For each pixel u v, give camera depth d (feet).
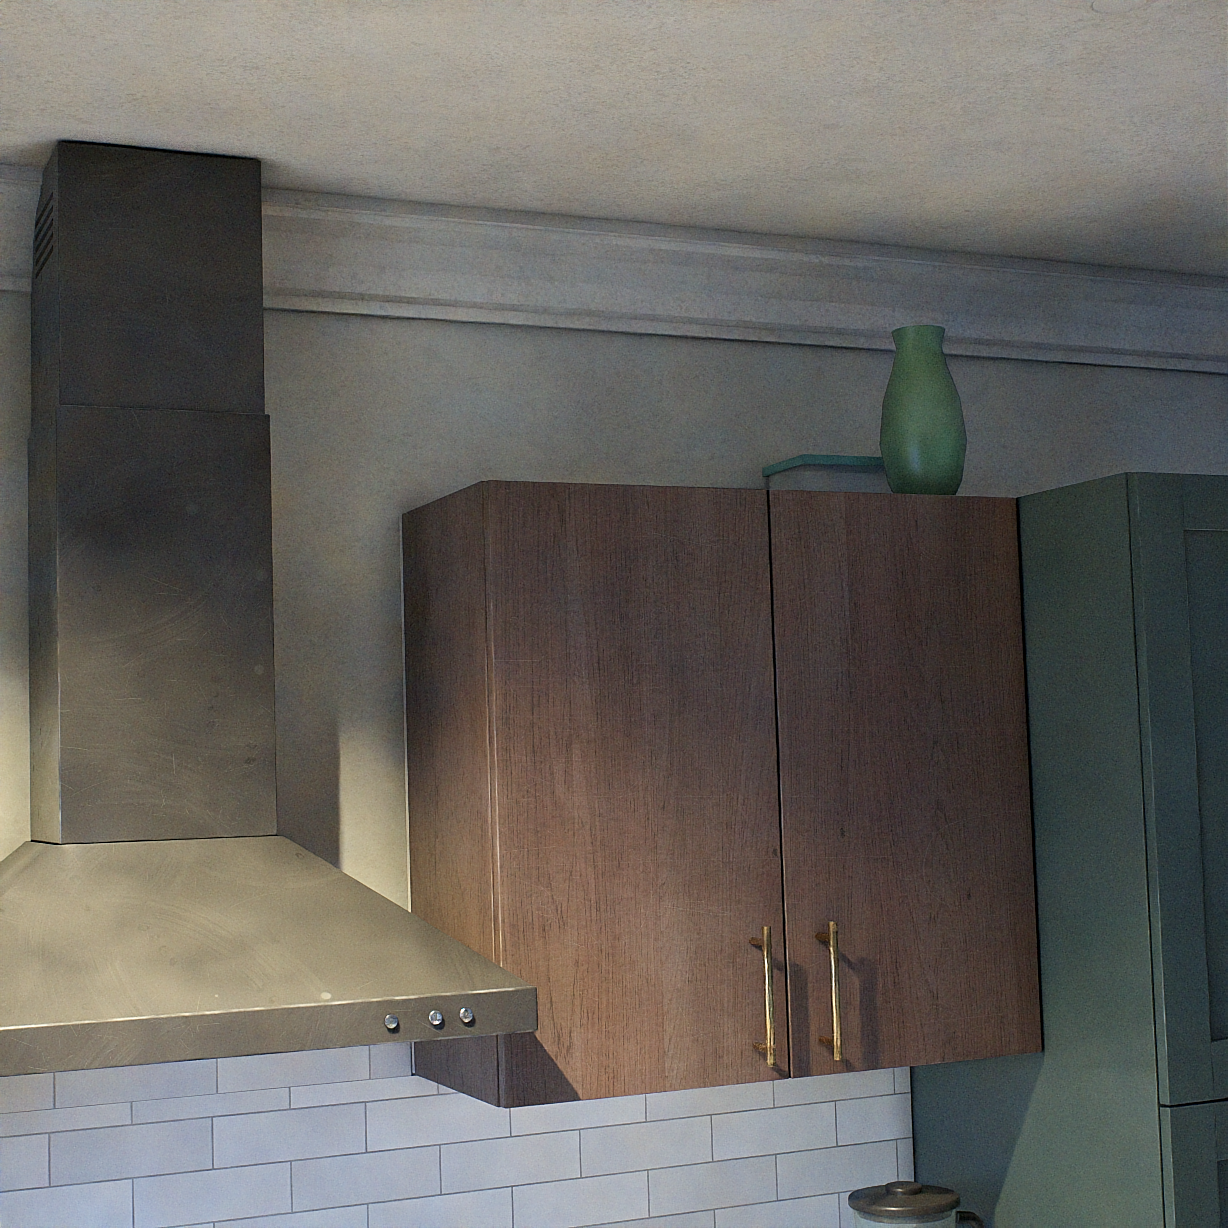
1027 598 8.766
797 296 9.611
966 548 8.673
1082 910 8.400
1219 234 9.526
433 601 8.361
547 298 9.102
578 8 6.463
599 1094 7.754
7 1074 6.429
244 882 7.365
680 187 8.491
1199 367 10.685
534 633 7.809
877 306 9.808
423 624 8.479
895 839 8.399
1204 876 8.098
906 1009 8.350
